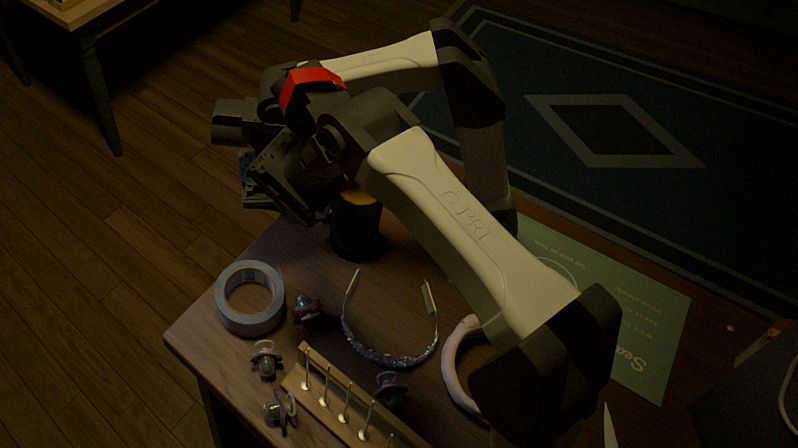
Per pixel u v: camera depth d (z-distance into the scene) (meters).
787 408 0.591
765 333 0.744
